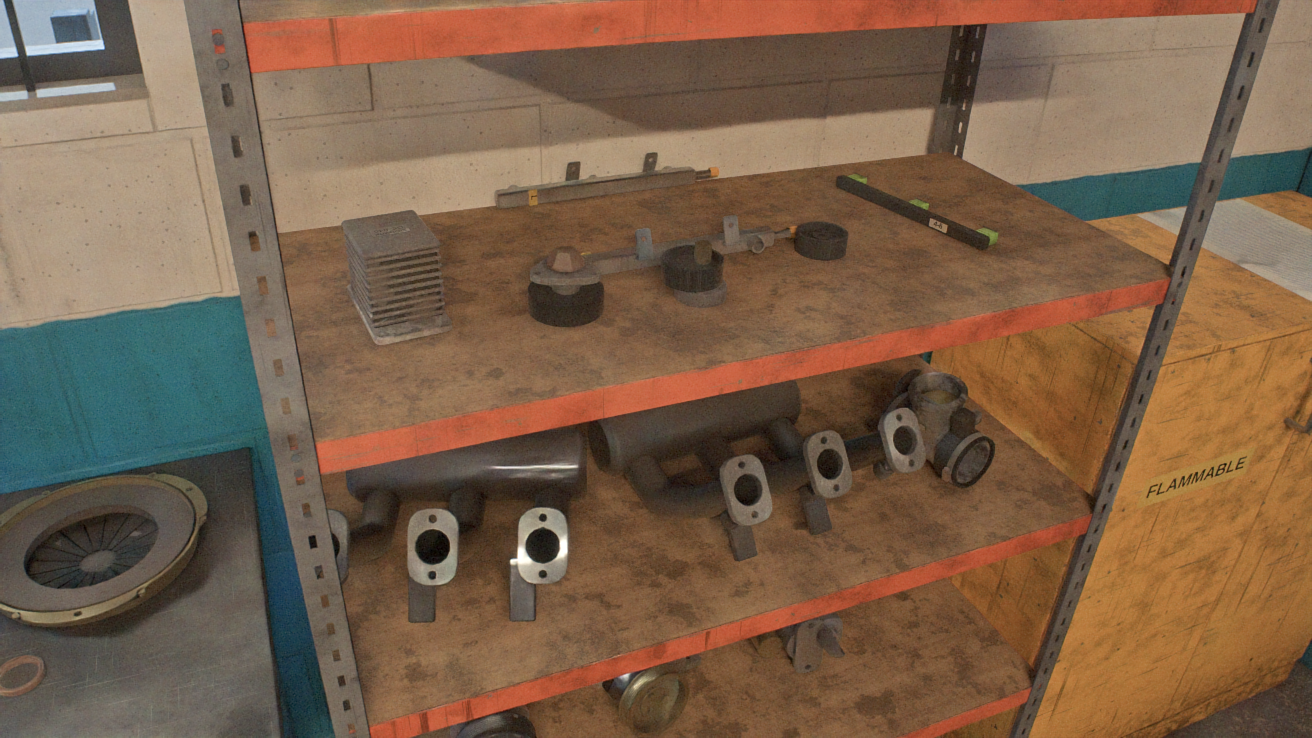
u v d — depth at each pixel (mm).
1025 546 1366
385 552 1290
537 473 1331
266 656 1052
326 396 918
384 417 891
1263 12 1034
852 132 1549
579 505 1385
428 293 1026
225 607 1113
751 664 1618
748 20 813
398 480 1322
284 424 831
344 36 699
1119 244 1285
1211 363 1427
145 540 1197
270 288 767
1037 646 1683
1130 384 1330
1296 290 1576
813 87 1481
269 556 1524
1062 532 1386
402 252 987
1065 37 1618
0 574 1103
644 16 777
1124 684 1852
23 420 1268
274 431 830
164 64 1129
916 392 1452
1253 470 1638
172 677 1022
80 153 1140
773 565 1288
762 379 1018
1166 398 1425
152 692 1003
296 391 820
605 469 1422
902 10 864
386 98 1249
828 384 1683
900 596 1763
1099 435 1467
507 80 1298
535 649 1152
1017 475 1471
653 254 1173
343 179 1279
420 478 1323
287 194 1260
